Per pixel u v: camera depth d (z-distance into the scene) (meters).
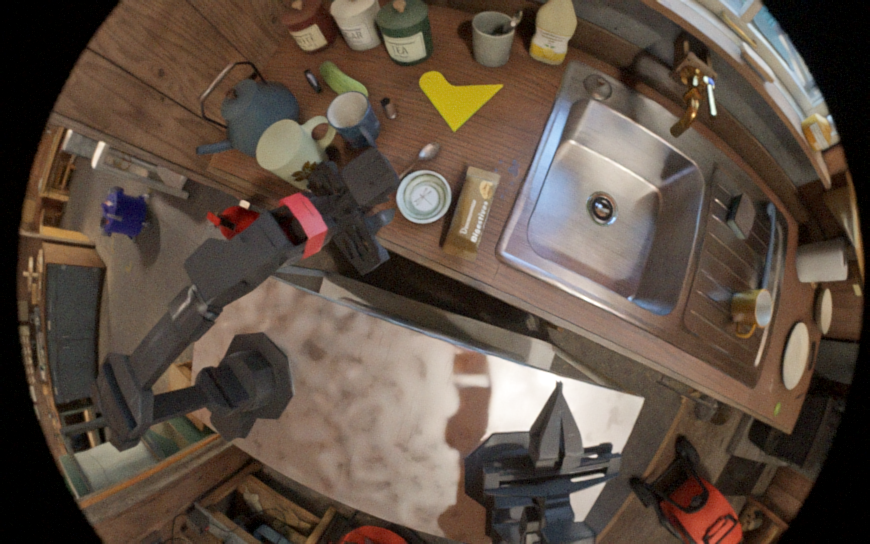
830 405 0.500
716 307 0.510
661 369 0.517
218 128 0.641
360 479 0.609
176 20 0.306
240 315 0.645
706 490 0.862
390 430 0.606
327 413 0.619
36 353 0.804
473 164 0.561
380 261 0.371
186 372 1.389
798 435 0.728
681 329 0.512
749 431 1.147
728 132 0.469
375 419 0.610
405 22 0.453
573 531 0.206
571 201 0.709
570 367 1.398
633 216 0.693
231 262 0.264
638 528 1.307
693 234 0.522
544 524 0.259
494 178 0.531
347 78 0.549
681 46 0.335
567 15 0.398
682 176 0.577
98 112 0.250
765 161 0.432
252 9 0.488
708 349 0.503
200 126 0.576
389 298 1.331
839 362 0.550
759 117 0.353
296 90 0.603
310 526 1.275
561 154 0.714
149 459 0.904
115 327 1.707
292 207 0.294
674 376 0.513
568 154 0.712
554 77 0.552
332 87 0.562
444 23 0.577
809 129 0.195
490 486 0.278
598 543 1.331
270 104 0.510
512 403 0.587
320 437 0.620
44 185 1.228
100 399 0.198
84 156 0.273
